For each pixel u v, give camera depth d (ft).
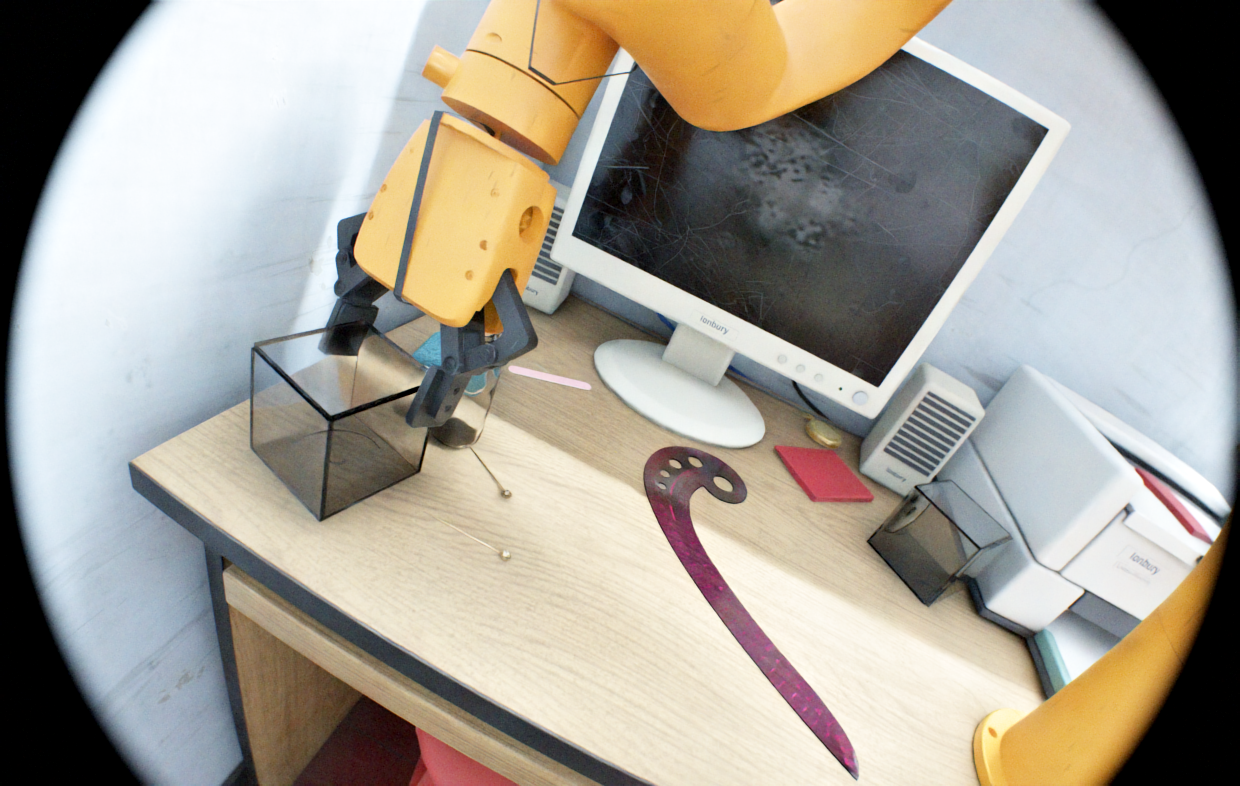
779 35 0.884
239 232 1.037
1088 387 2.004
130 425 0.980
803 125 1.434
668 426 1.736
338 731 2.678
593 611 1.066
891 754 1.025
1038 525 1.457
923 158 1.379
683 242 1.662
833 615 1.317
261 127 0.959
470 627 0.937
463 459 1.279
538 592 1.053
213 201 0.941
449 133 0.940
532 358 1.797
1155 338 1.846
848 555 1.556
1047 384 1.754
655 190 1.621
